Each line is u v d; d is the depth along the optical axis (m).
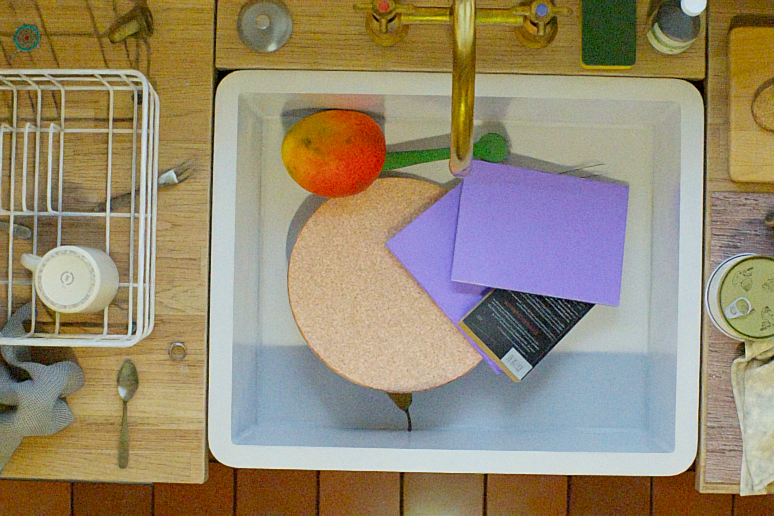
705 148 1.830
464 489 2.726
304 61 1.816
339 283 1.987
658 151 2.002
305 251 1.990
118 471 1.816
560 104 1.883
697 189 1.826
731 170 1.795
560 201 2.023
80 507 2.726
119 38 1.799
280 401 2.056
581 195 2.031
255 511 2.727
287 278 1.980
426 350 1.983
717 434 1.814
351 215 2.014
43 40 1.816
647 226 2.055
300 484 2.727
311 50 1.816
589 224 2.024
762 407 1.791
